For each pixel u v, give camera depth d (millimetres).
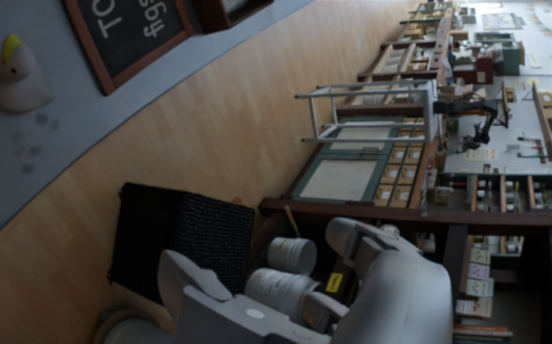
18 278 788
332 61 3102
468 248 1511
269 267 1825
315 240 2343
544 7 6820
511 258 1833
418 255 165
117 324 1033
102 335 969
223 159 1830
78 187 1060
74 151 302
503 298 1759
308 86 2698
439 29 4690
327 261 2220
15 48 170
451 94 2735
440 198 2484
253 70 2062
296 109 2536
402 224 1755
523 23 5925
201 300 110
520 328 1559
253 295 1576
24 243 833
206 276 131
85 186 1088
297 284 1565
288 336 106
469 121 3462
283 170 2380
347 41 3429
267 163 2207
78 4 287
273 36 2246
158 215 1072
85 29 299
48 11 260
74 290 992
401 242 189
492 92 3878
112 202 1199
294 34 2492
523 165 2688
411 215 1748
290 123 2461
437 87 2827
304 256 1922
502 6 7300
